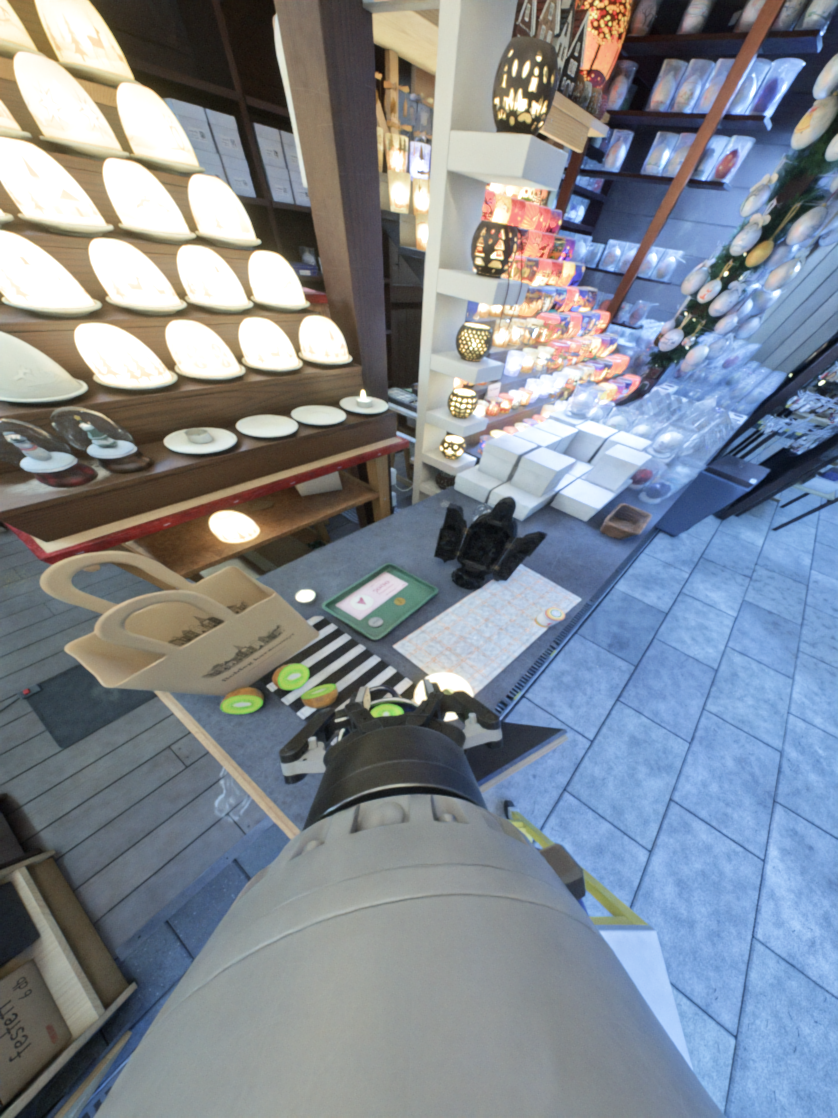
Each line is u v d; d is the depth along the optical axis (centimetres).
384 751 11.7
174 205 47.0
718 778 122.3
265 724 43.4
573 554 75.2
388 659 51.9
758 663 161.3
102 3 96.1
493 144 40.7
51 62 38.9
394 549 69.2
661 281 144.2
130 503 46.4
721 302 127.3
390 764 10.8
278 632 41.1
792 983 88.5
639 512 83.3
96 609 27.5
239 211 51.2
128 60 95.5
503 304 56.1
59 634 129.4
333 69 40.7
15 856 81.9
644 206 174.4
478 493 83.4
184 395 48.6
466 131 41.2
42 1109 64.6
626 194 174.9
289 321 58.8
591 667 148.3
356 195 51.5
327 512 80.4
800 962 91.5
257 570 108.9
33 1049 59.9
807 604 195.9
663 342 144.7
